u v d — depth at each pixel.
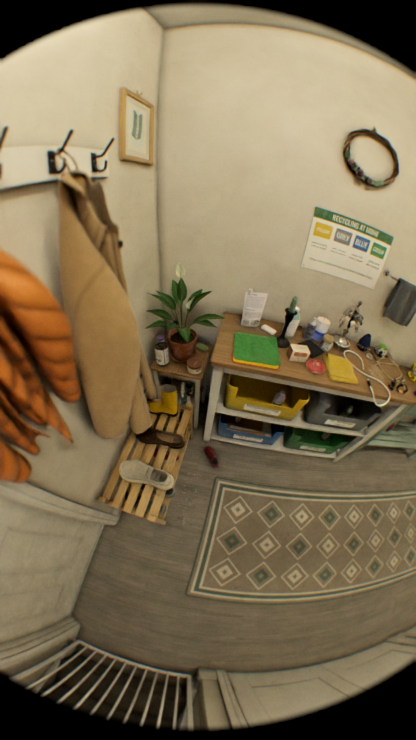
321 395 1.222
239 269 0.953
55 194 0.312
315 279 0.877
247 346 0.924
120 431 0.715
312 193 0.606
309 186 0.588
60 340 0.319
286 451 1.324
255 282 0.980
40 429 0.456
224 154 0.578
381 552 0.730
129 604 0.638
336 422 1.012
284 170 0.571
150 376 0.786
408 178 0.355
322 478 1.224
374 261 0.702
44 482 0.467
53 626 0.318
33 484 0.421
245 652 0.401
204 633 0.526
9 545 0.328
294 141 0.462
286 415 1.064
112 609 0.593
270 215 0.732
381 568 0.639
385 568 0.626
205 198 0.741
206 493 1.184
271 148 0.514
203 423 1.554
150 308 1.048
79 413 0.630
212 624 0.574
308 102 0.297
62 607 0.458
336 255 0.758
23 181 0.209
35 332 0.268
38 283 0.241
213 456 1.314
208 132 0.511
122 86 0.227
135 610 0.614
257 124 0.445
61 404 0.536
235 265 0.943
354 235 0.662
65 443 0.568
